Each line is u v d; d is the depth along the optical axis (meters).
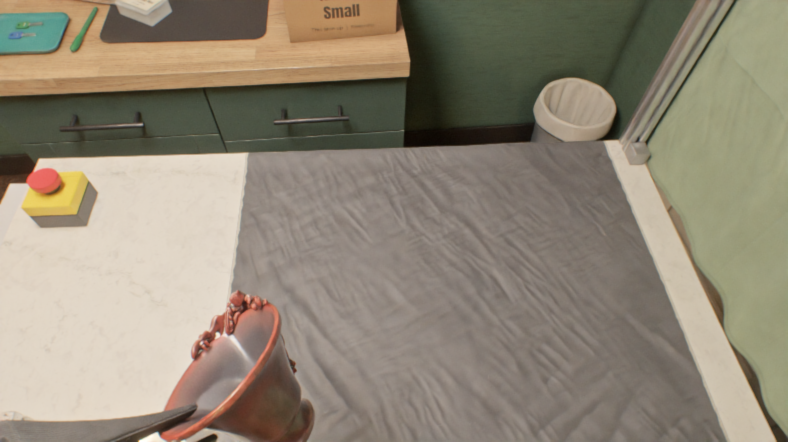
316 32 1.079
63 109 1.095
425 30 1.667
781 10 0.610
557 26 1.713
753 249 0.680
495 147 0.902
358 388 0.660
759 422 0.650
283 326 0.706
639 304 0.738
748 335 0.679
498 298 0.738
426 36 1.686
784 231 0.632
